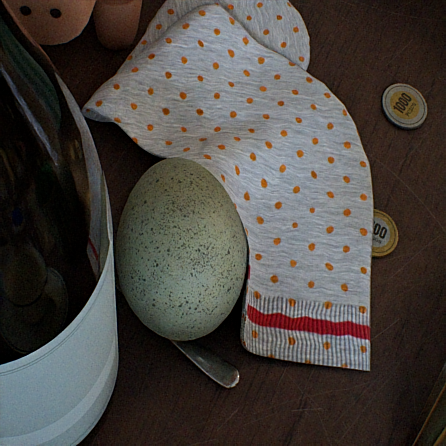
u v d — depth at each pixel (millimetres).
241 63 429
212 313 326
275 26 450
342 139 417
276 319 370
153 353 359
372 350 370
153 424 345
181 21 427
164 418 347
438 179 417
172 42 418
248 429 348
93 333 261
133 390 351
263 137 405
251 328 364
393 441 352
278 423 351
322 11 462
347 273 384
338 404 357
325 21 459
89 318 249
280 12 455
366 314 376
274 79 430
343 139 417
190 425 346
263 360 363
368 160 418
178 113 408
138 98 403
